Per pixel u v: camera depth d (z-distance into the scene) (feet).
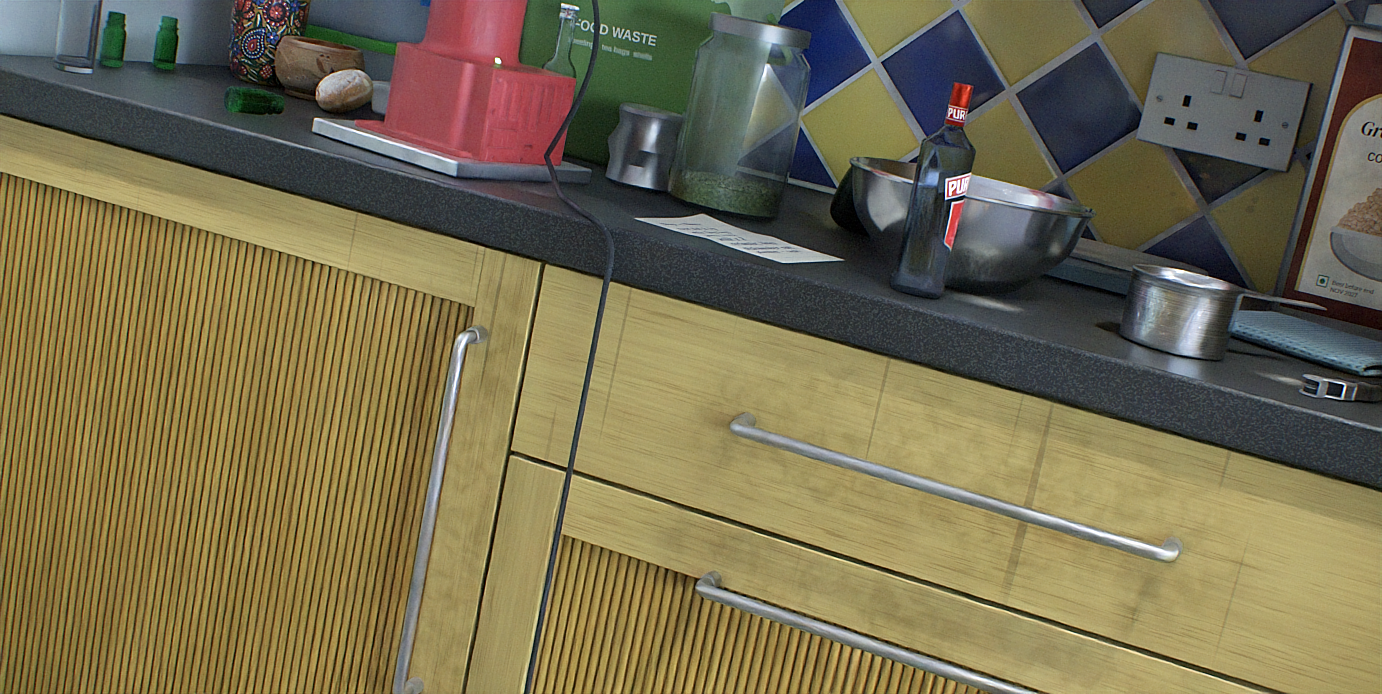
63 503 5.223
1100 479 4.085
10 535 5.321
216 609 5.073
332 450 4.857
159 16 6.221
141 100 4.933
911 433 4.236
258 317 4.891
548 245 4.480
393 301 4.729
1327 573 3.928
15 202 5.147
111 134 4.928
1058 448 4.112
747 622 4.472
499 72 4.723
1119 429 4.055
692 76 5.496
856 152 6.220
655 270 4.382
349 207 4.766
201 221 4.903
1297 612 3.962
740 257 4.338
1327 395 4.049
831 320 4.232
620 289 4.466
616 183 5.278
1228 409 3.923
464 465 4.695
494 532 4.718
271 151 4.745
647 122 5.195
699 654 4.534
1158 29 5.798
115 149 4.979
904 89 6.130
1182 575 4.045
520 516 4.652
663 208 4.948
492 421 4.647
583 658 4.652
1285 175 5.712
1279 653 3.988
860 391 4.269
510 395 4.618
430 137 4.813
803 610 4.396
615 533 4.558
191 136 4.832
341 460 4.854
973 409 4.174
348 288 4.772
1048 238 4.442
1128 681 4.122
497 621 4.718
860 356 4.258
